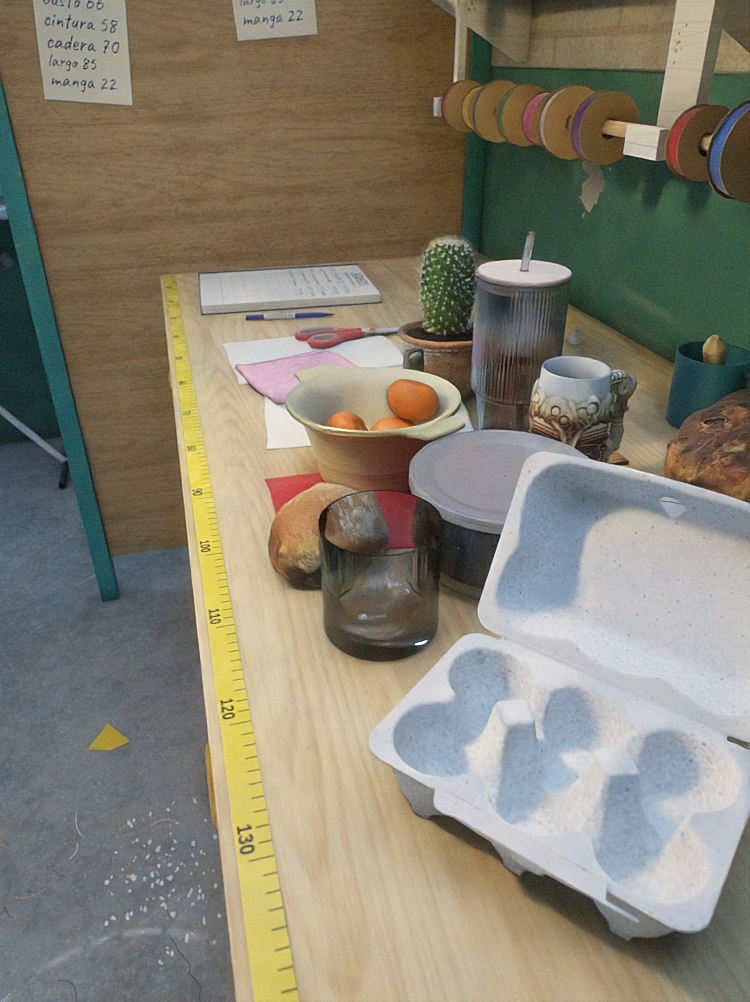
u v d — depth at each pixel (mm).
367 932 373
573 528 507
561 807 417
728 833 367
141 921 1191
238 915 381
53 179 1418
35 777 1430
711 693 439
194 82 1401
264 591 611
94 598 1901
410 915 381
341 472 728
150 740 1506
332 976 356
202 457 813
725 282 962
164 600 1892
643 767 432
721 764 414
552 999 346
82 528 2183
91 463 1713
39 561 2042
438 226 1655
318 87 1459
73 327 1558
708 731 422
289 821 428
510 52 1352
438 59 1491
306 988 351
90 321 1561
